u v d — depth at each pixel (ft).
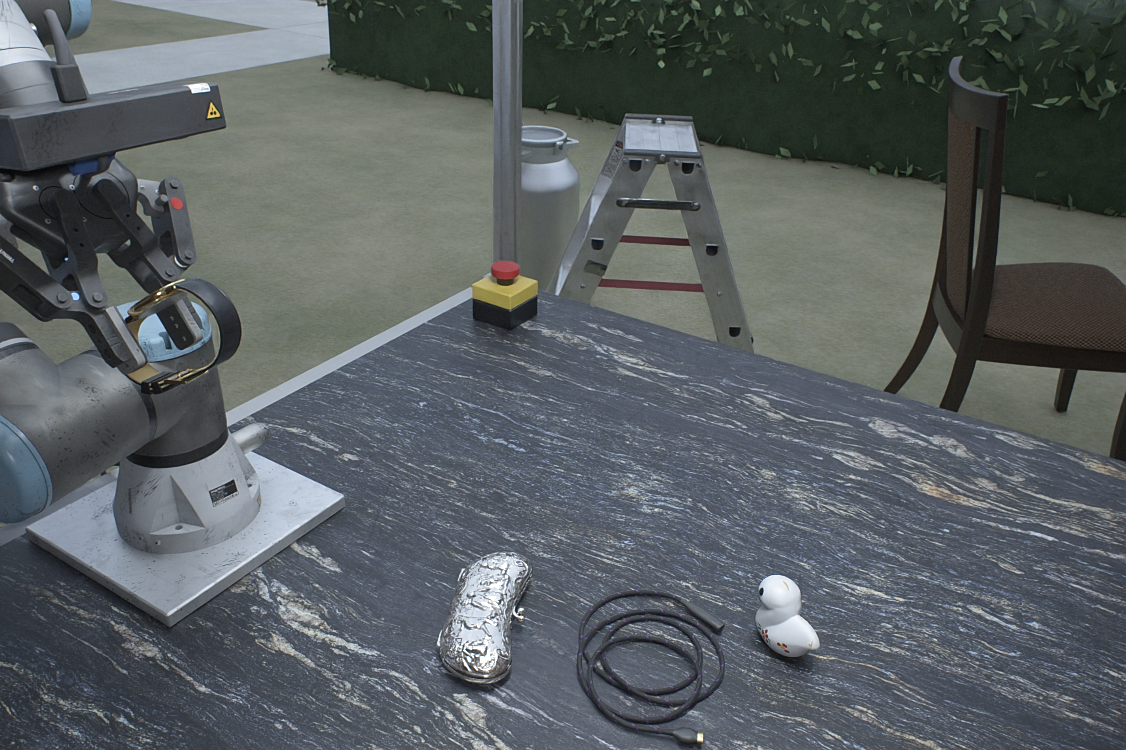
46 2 2.113
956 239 7.699
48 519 2.836
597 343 4.115
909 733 2.302
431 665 2.435
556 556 2.834
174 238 1.890
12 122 1.438
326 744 2.212
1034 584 2.805
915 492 3.199
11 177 1.691
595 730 2.271
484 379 3.791
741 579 2.772
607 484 3.174
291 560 2.779
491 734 2.251
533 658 2.468
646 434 3.464
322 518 2.929
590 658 2.456
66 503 3.003
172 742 2.206
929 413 3.675
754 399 3.724
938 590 2.764
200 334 1.873
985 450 3.451
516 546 2.869
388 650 2.477
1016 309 7.595
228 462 2.760
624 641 2.534
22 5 2.063
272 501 2.946
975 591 2.767
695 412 3.618
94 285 1.733
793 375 3.914
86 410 2.288
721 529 2.979
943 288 8.477
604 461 3.297
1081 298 7.606
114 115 1.576
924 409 3.701
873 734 2.294
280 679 2.380
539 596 2.677
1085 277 7.968
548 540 2.900
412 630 2.543
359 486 3.116
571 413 3.579
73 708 2.286
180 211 1.914
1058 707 2.395
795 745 2.256
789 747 2.250
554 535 2.922
